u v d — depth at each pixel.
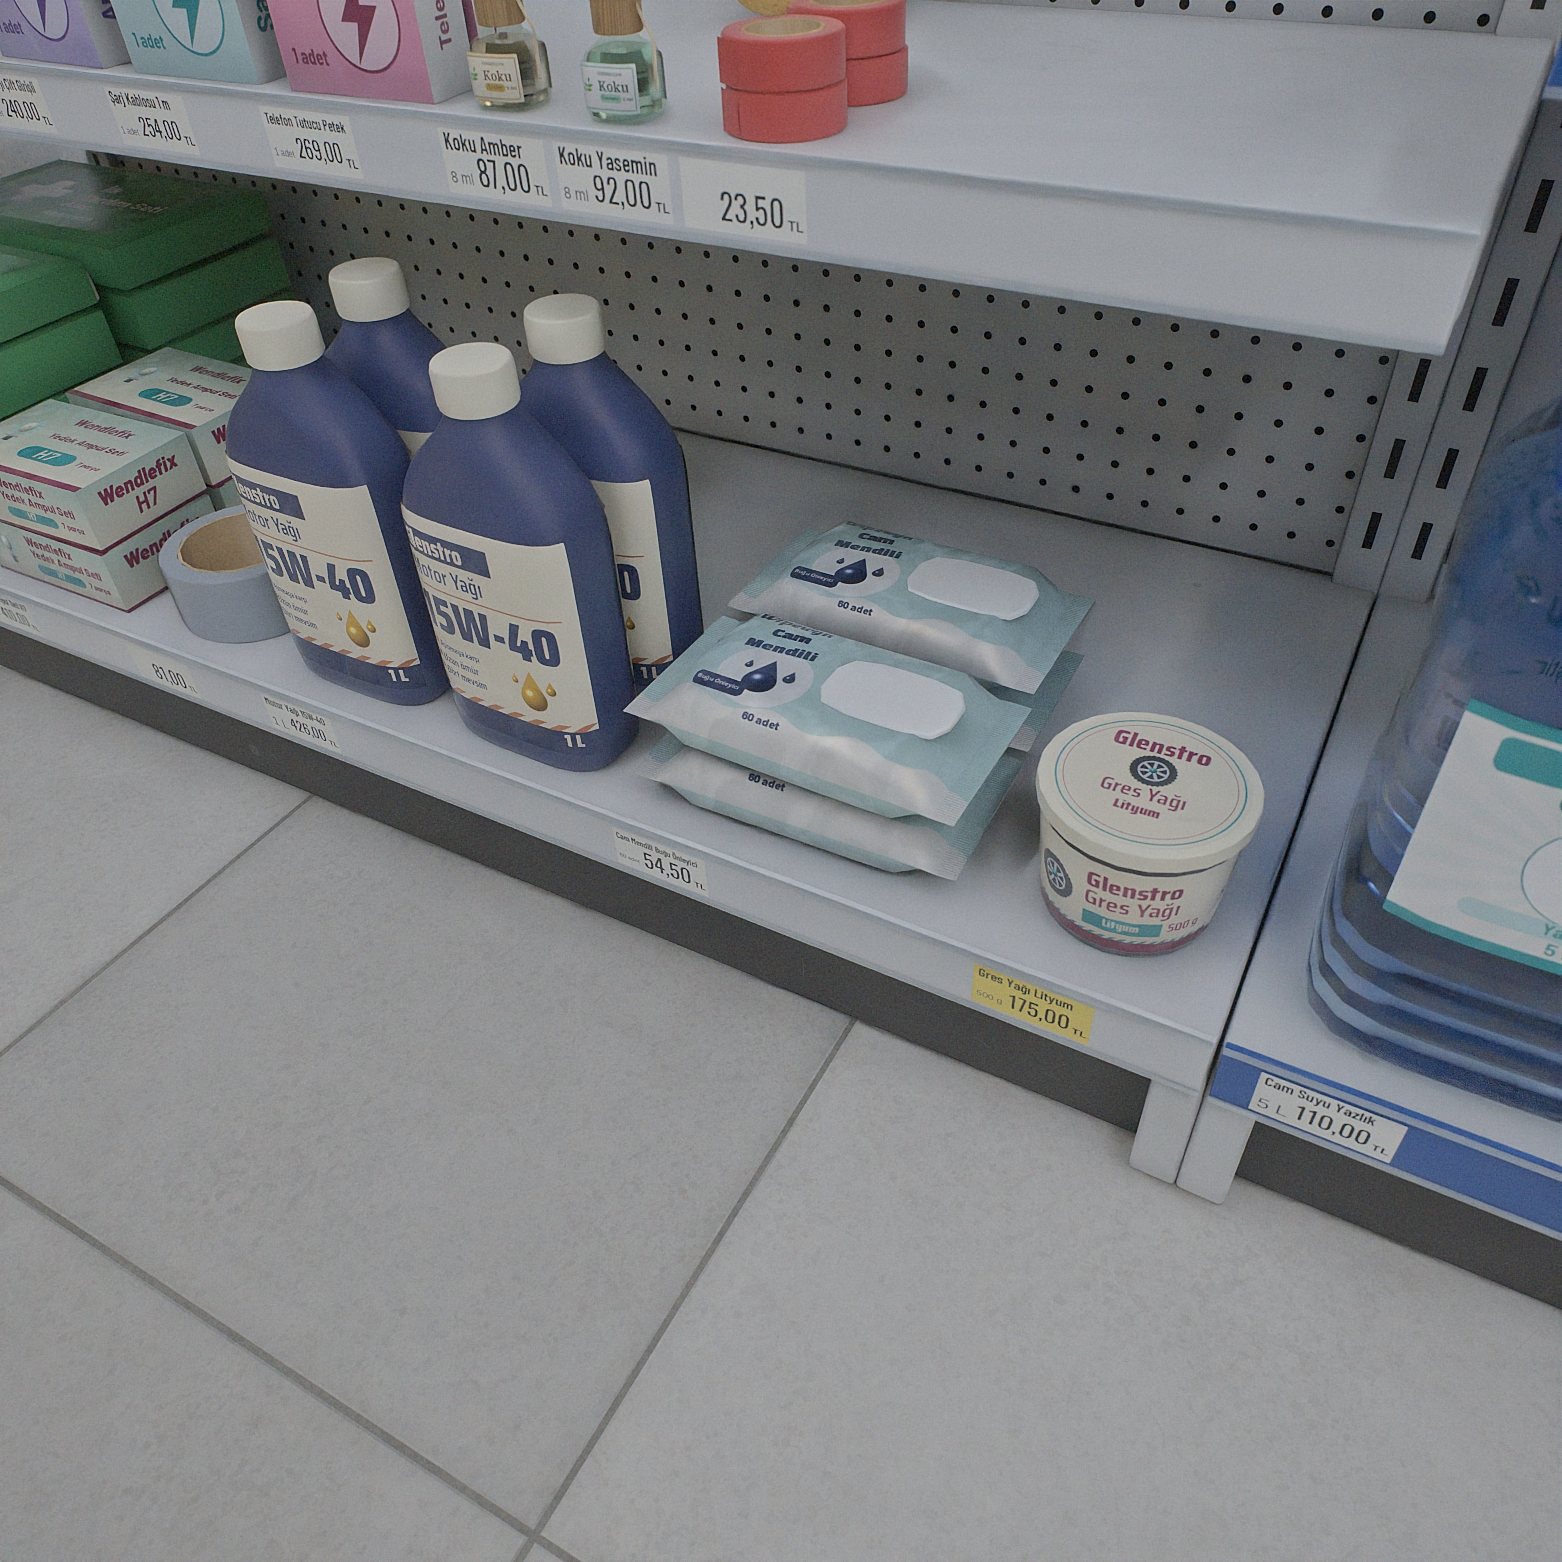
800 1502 0.545
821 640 0.651
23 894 0.847
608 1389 0.585
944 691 0.612
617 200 0.541
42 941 0.813
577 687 0.660
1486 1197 0.522
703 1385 0.585
